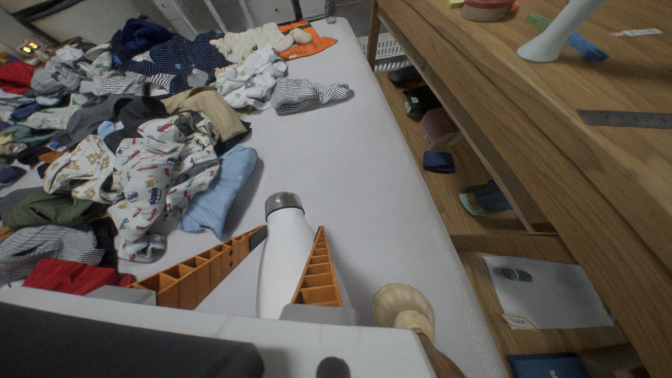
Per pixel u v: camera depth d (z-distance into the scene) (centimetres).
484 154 33.7
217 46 67.0
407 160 35.4
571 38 23.1
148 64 63.9
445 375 11.5
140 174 29.9
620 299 16.2
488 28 28.0
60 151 54.7
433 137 67.3
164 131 35.5
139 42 62.1
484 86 28.1
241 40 69.5
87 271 29.3
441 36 35.2
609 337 38.0
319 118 44.3
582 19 18.1
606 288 17.2
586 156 17.3
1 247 28.7
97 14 120.1
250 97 47.0
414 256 26.6
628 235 15.3
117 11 133.2
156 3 160.6
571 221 19.7
